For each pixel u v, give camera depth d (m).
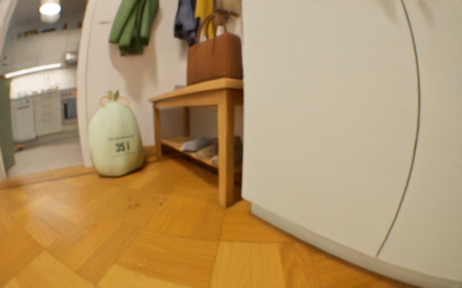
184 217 0.567
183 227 0.512
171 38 1.221
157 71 1.221
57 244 0.317
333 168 0.307
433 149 0.135
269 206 0.461
